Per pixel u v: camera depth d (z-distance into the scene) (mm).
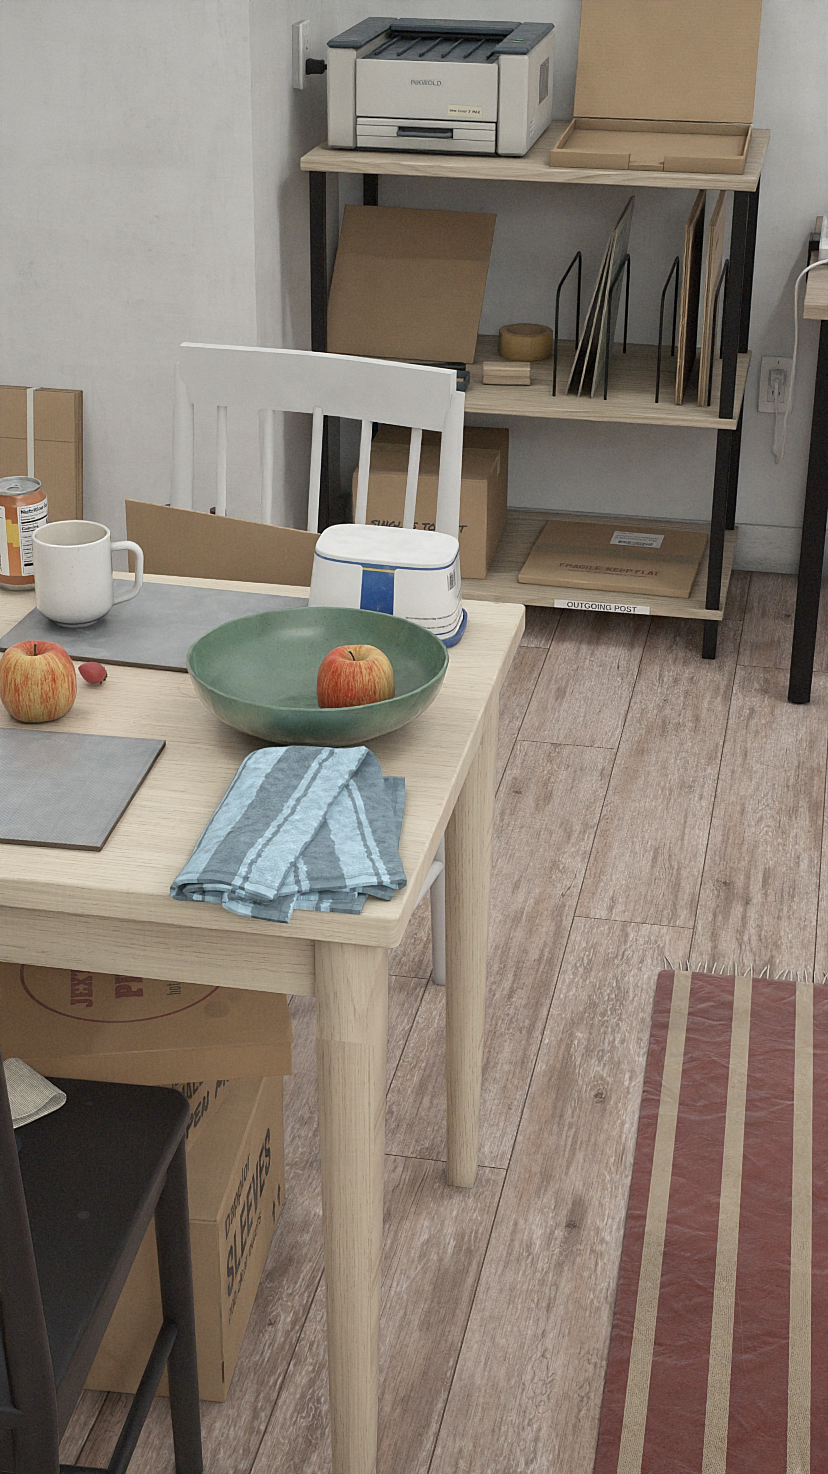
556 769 3700
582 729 3844
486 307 4441
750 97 4065
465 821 2436
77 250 3875
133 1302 2273
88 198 3831
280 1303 2462
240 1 3638
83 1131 1985
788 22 4101
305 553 2531
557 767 3707
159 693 2168
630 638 4220
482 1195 2643
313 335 4014
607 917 3250
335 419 4559
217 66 3691
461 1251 2547
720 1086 2846
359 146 3914
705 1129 2760
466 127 3862
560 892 3317
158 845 1880
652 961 3137
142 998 2268
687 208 4281
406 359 4269
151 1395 2036
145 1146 1966
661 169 3779
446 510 2768
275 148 3888
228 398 2834
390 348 4279
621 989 3068
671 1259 2529
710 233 3862
